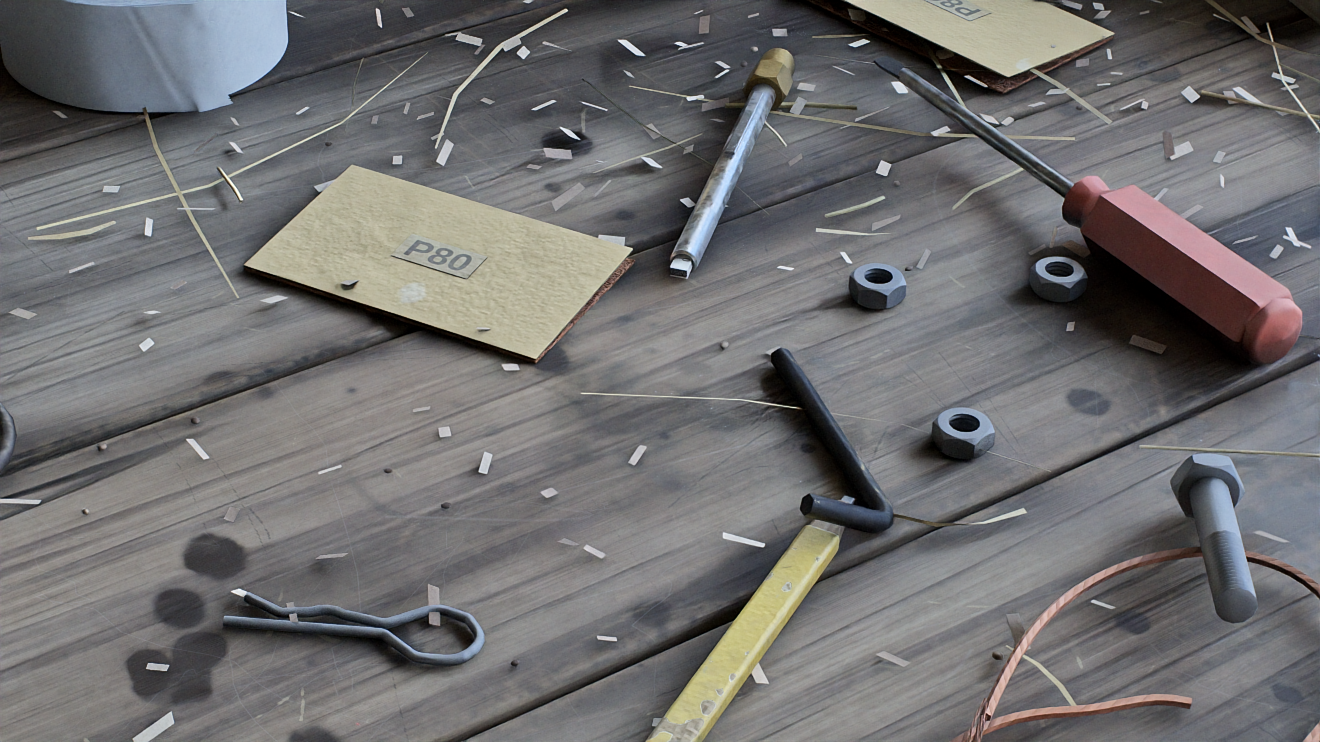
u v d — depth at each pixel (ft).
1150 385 2.717
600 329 2.775
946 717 2.287
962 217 2.986
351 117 3.144
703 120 3.161
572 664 2.330
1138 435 2.662
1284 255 2.937
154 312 2.763
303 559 2.442
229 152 3.067
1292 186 3.065
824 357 2.743
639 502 2.528
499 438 2.609
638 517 2.509
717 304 2.822
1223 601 2.326
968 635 2.380
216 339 2.744
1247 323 2.706
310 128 3.119
